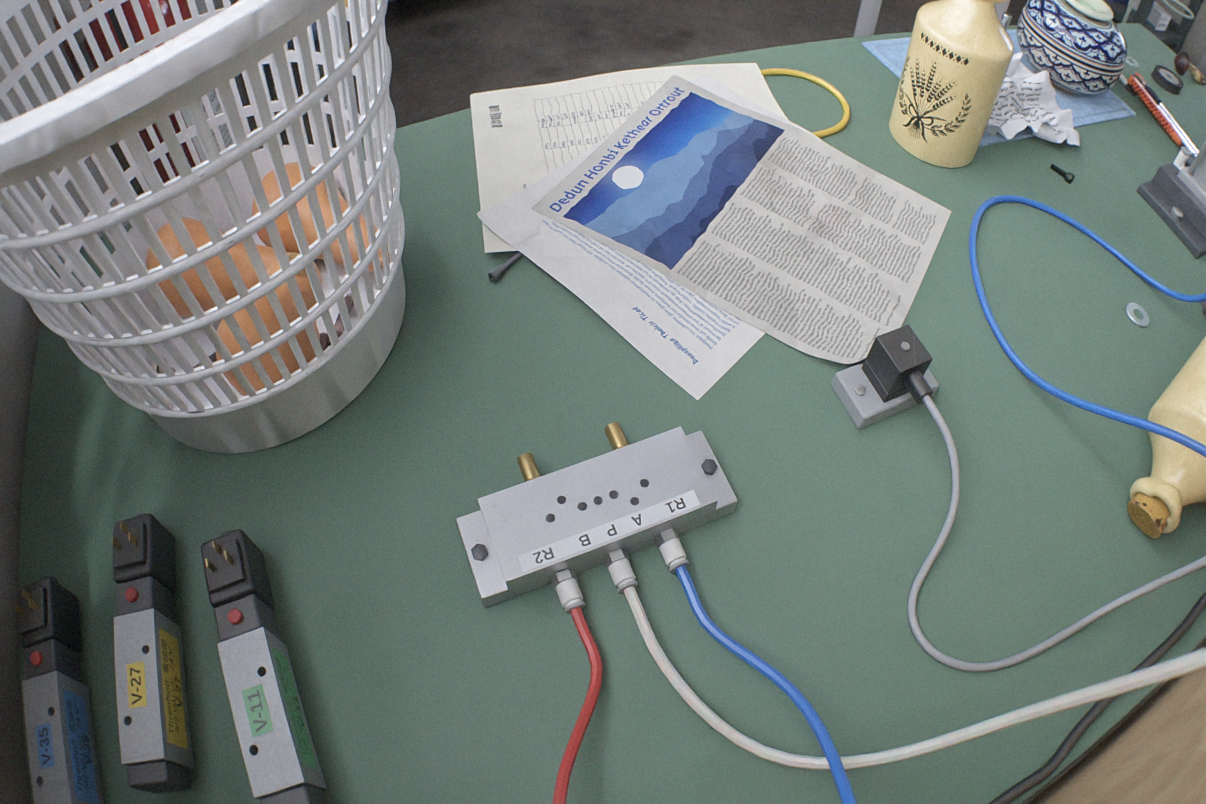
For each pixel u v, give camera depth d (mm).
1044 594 369
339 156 311
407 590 381
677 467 392
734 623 370
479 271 507
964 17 480
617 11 2358
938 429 433
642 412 442
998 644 355
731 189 548
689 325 477
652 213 534
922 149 573
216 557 347
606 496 383
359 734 337
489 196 549
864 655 357
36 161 203
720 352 466
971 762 320
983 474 415
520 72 2132
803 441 430
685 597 379
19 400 481
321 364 389
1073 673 341
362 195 349
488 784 325
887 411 429
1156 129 652
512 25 2307
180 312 449
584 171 562
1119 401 443
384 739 337
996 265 514
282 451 428
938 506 404
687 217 532
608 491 385
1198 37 2284
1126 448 421
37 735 290
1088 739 319
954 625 363
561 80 2102
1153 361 463
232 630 332
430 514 406
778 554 391
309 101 272
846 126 606
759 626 369
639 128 590
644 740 338
